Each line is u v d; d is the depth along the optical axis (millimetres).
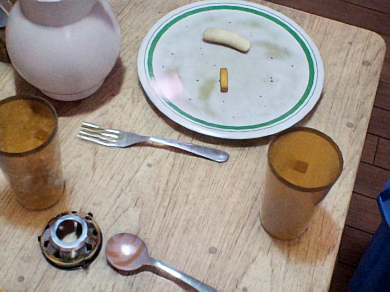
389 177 1637
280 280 646
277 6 903
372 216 1563
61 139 740
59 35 674
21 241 657
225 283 641
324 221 691
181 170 722
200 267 650
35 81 714
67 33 676
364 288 1316
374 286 1247
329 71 830
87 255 634
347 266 1476
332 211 699
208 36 830
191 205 694
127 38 848
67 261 628
